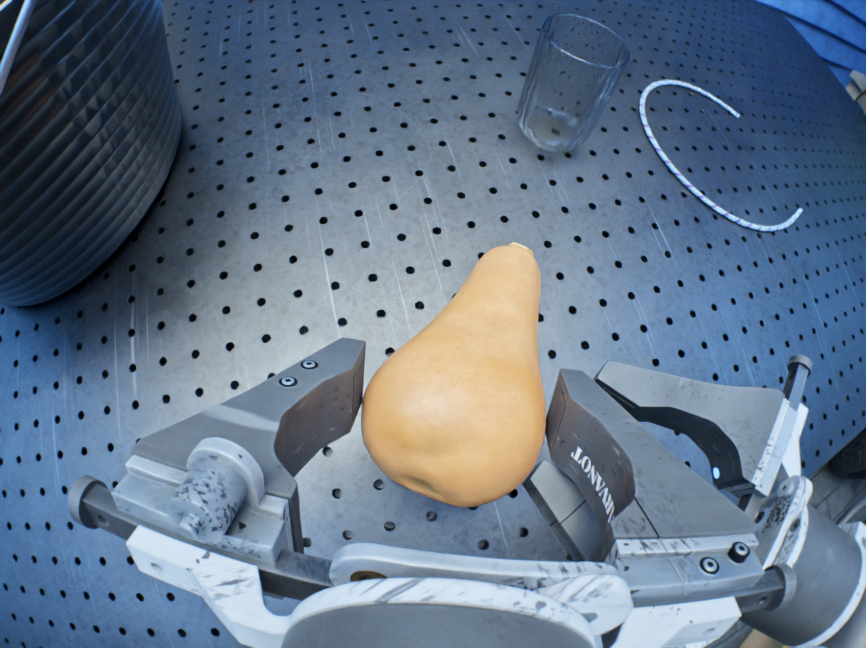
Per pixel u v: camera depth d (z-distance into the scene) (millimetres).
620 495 108
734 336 303
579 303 301
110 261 287
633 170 349
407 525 245
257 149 328
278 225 305
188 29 387
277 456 105
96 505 78
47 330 264
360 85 359
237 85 354
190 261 291
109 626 197
